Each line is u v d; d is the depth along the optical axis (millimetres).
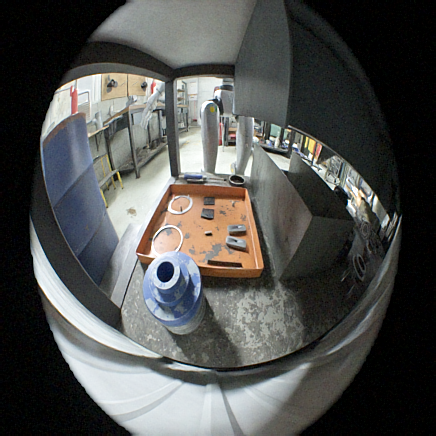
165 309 138
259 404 57
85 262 381
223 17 80
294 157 491
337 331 192
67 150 178
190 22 91
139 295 222
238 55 234
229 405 68
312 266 238
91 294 106
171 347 163
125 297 208
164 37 119
